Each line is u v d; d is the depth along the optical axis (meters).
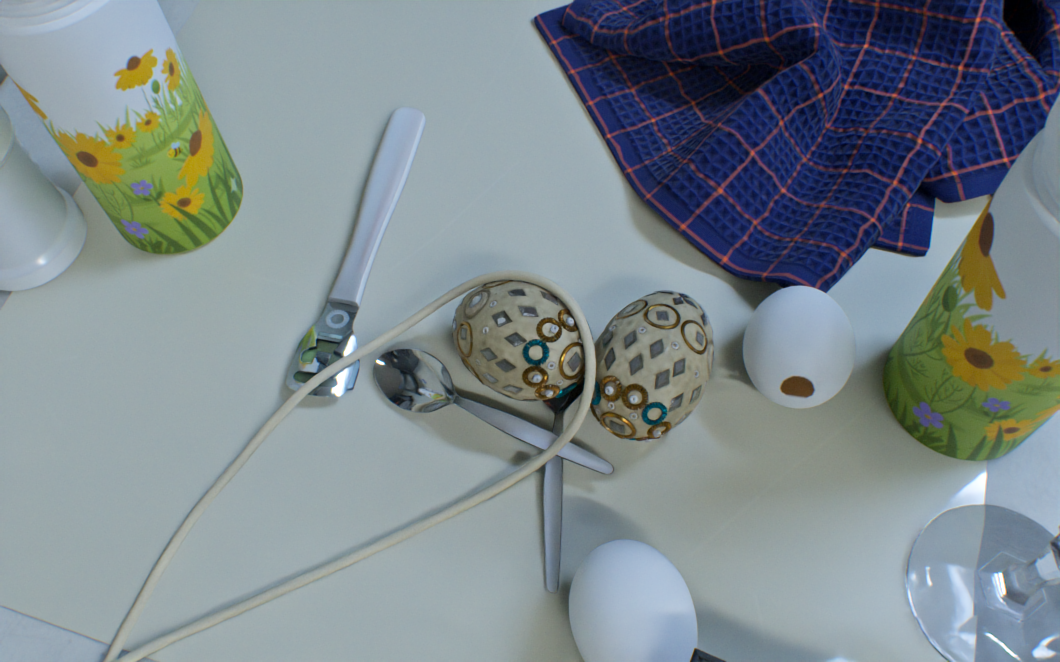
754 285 0.407
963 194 0.412
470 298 0.369
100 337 0.405
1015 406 0.319
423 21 0.492
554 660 0.334
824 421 0.375
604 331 0.363
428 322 0.403
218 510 0.365
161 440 0.381
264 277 0.418
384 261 0.419
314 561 0.354
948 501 0.357
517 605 0.344
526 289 0.354
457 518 0.361
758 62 0.436
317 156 0.450
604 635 0.301
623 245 0.419
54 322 0.410
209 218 0.416
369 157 0.449
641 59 0.469
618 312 0.369
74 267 0.424
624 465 0.369
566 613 0.342
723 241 0.406
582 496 0.363
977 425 0.337
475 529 0.358
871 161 0.409
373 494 0.366
